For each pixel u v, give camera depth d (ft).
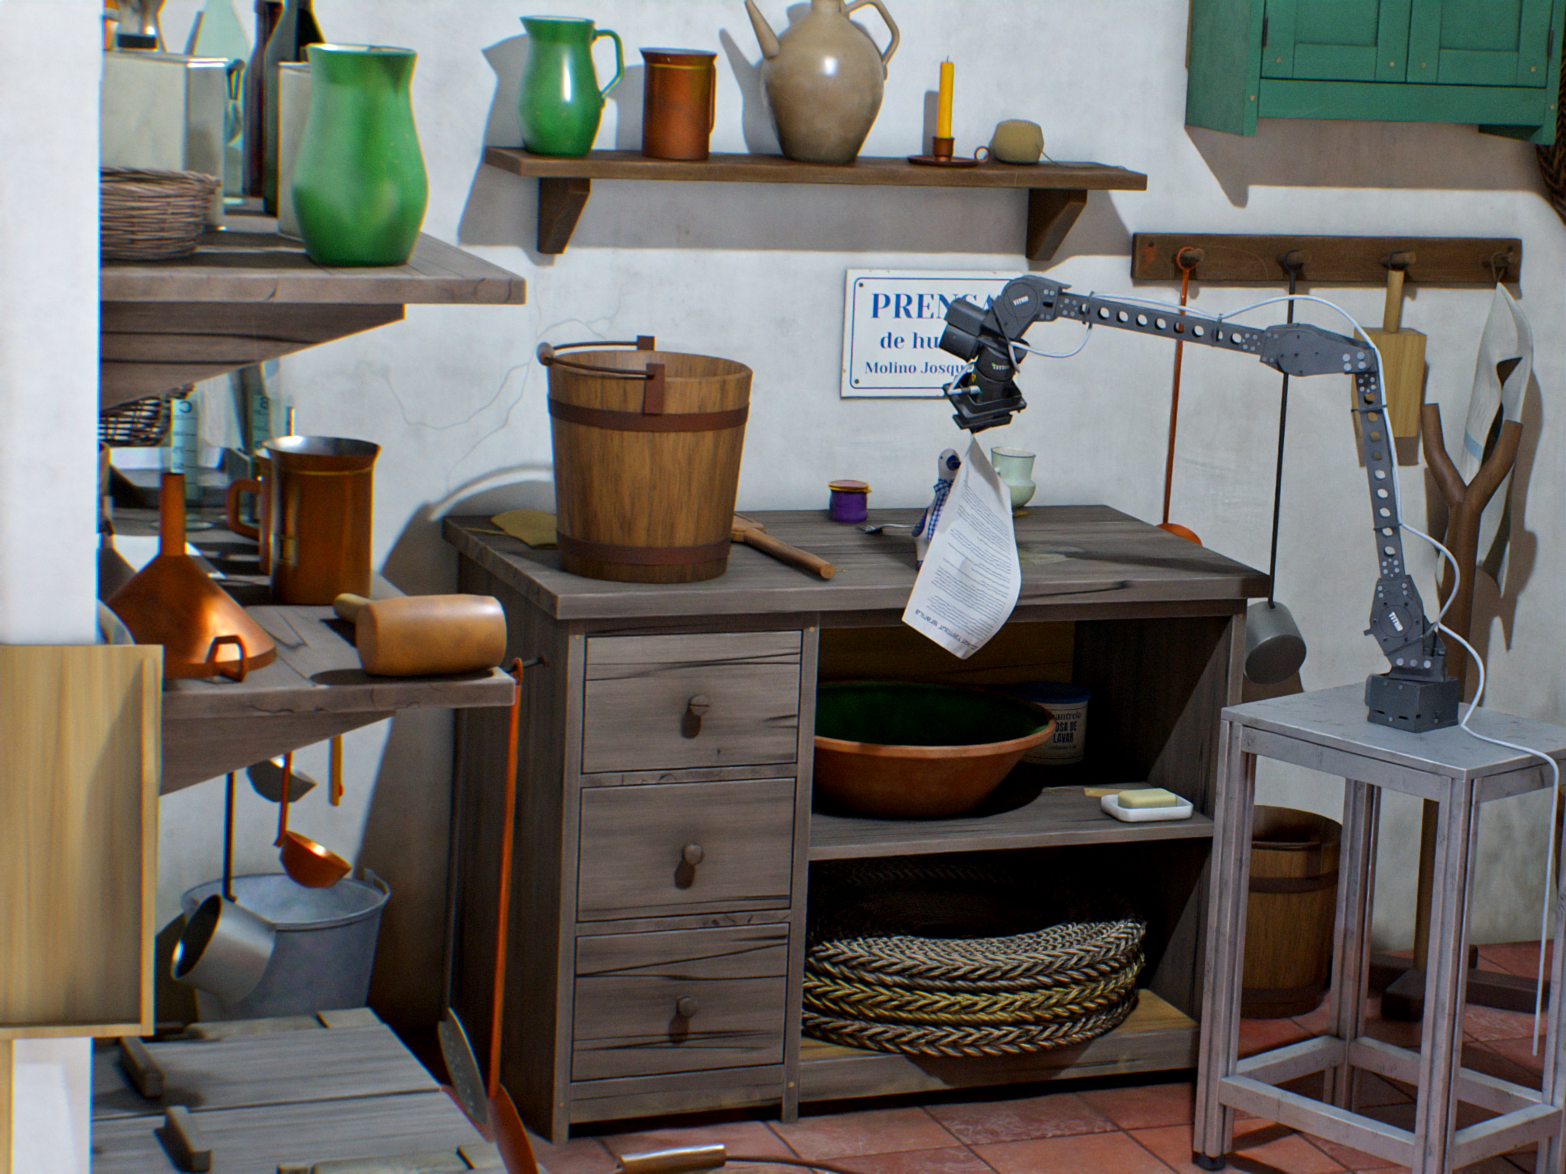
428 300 11.643
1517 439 20.655
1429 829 21.104
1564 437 21.927
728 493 17.963
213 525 14.202
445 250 12.328
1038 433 20.512
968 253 20.131
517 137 18.985
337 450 13.130
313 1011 18.440
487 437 19.222
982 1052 18.766
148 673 9.968
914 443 20.220
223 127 12.422
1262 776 21.527
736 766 18.070
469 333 19.079
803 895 18.335
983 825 18.924
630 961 18.022
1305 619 21.440
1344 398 21.264
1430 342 21.426
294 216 12.326
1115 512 20.509
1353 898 18.718
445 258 12.111
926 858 20.508
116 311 11.529
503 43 18.862
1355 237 21.006
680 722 17.890
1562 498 22.005
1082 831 18.932
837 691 19.817
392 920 19.511
